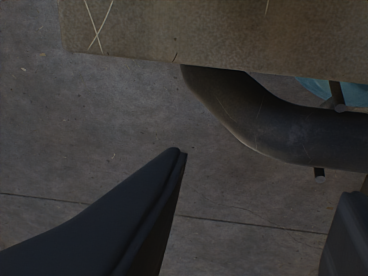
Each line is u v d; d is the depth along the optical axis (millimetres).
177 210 1600
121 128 1407
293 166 1423
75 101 1364
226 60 232
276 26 218
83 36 233
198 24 222
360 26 214
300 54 226
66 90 1343
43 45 1261
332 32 217
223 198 1540
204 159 1446
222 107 295
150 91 1314
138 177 52
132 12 222
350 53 222
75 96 1353
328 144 267
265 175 1458
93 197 1606
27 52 1280
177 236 1683
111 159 1489
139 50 234
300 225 1578
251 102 282
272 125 273
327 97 852
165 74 1274
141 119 1377
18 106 1398
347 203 61
